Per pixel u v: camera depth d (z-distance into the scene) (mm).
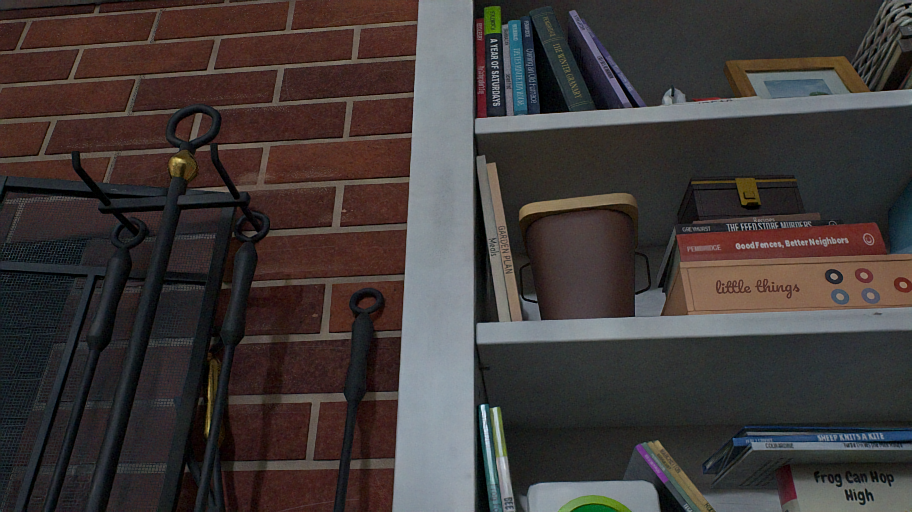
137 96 983
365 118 918
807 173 927
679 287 756
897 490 660
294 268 814
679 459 926
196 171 722
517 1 1026
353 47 993
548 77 976
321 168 884
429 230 796
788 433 667
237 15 1046
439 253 780
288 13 1043
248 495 688
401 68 957
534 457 947
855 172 924
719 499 897
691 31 1070
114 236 735
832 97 835
